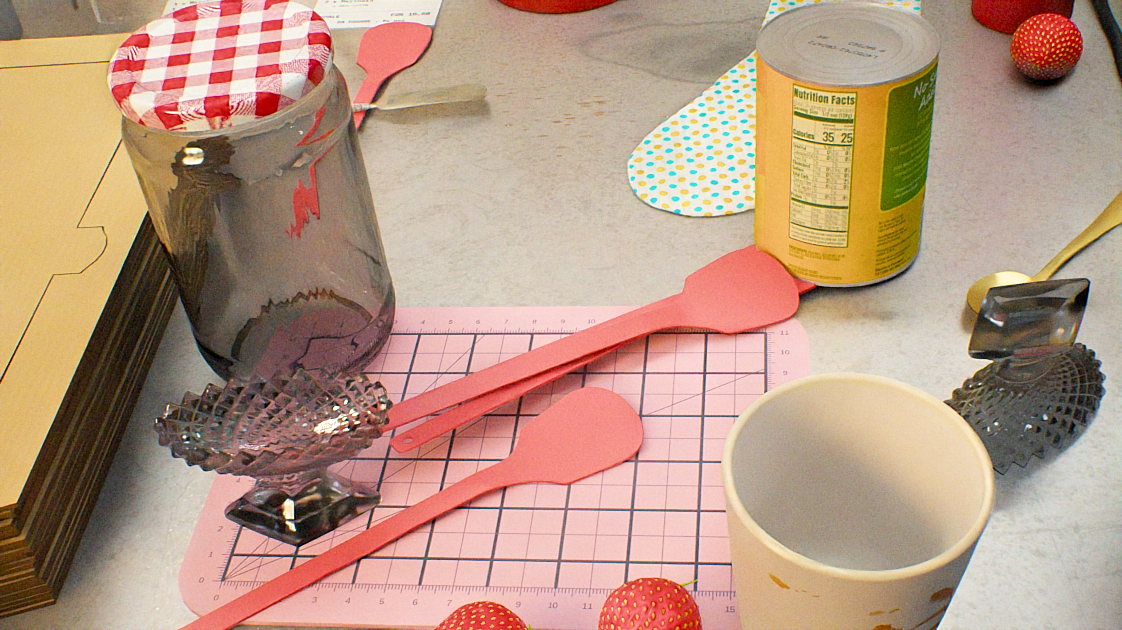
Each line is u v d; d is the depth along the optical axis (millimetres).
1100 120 710
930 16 801
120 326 601
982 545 517
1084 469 540
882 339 605
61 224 630
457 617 472
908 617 426
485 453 572
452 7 862
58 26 892
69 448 553
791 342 604
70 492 554
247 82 517
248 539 549
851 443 478
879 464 479
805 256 623
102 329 586
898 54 583
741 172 701
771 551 415
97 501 576
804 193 604
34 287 597
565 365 586
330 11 871
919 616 429
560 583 519
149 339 633
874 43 591
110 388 595
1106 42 764
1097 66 747
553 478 556
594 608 509
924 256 643
